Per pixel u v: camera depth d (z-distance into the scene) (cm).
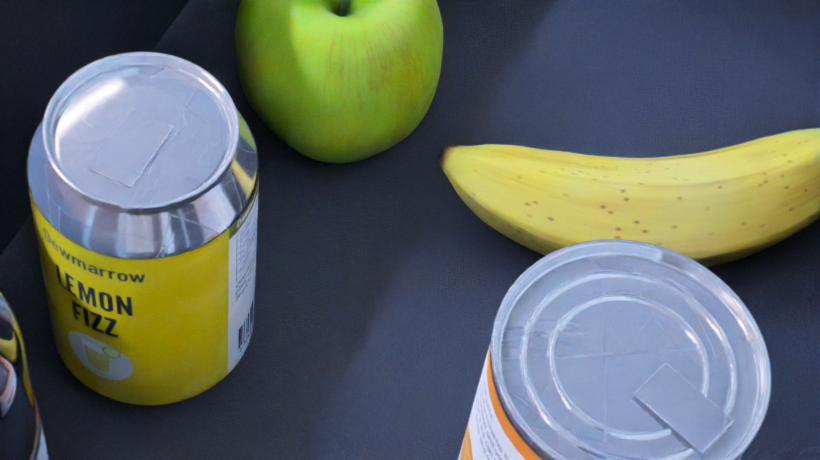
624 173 55.9
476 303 56.5
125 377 50.2
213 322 48.9
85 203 44.0
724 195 55.6
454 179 56.6
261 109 57.3
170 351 49.0
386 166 59.4
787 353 56.6
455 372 54.8
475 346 55.5
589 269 45.2
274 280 56.1
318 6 55.4
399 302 56.2
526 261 57.7
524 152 56.7
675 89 62.9
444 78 62.0
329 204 58.2
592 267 45.3
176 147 45.2
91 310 47.3
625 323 44.3
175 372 50.2
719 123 62.2
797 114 62.8
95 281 45.9
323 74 54.5
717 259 56.5
